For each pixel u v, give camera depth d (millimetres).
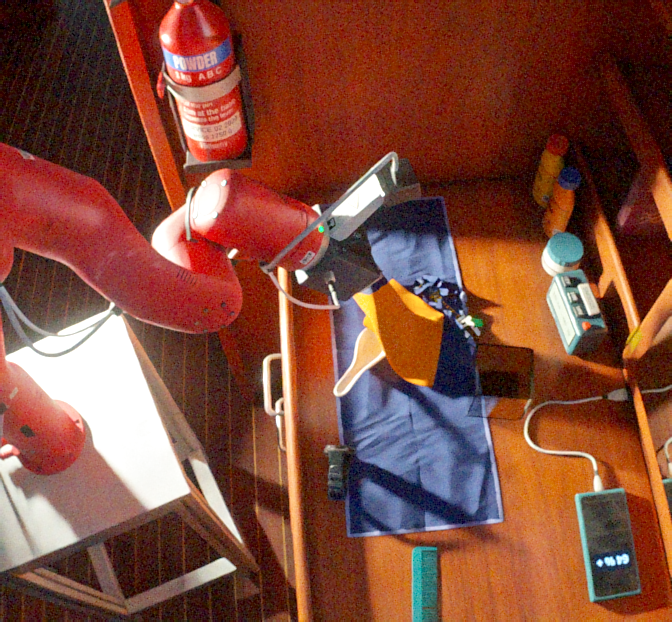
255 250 713
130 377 1048
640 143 854
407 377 971
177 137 1023
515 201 1148
